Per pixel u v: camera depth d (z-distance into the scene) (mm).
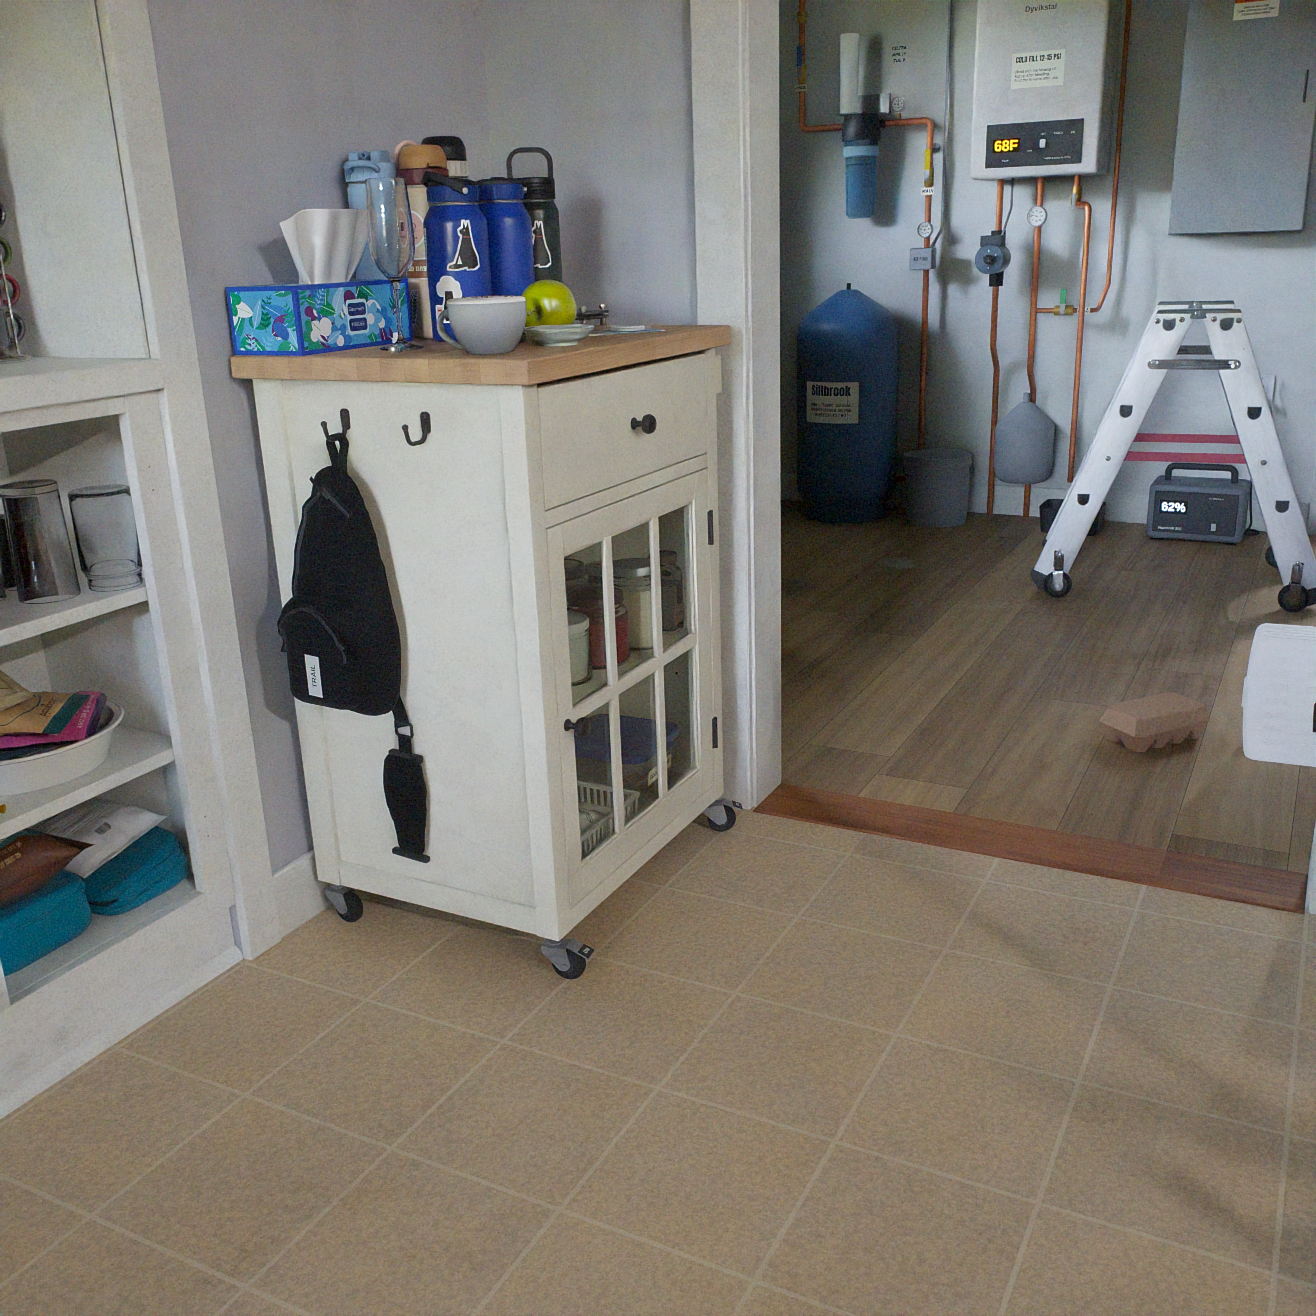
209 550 1718
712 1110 1526
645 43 2009
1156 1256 1288
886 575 3872
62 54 1528
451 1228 1357
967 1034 1654
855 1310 1236
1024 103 4005
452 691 1741
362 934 1946
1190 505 4099
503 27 2112
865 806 2311
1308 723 2400
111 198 1560
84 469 1712
